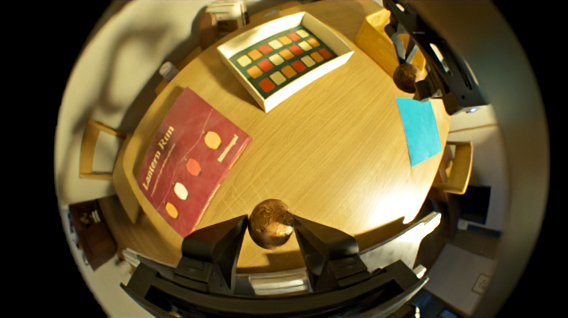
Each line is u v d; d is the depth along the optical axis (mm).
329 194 282
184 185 195
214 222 234
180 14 218
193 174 199
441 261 1309
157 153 181
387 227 315
